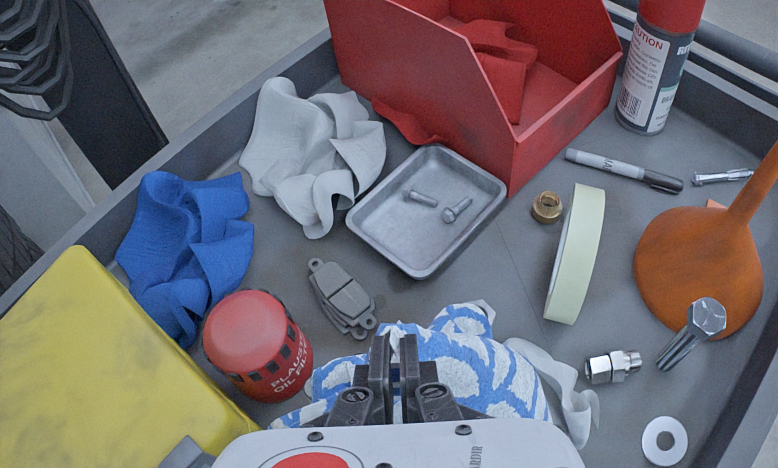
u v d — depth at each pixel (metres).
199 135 0.558
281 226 0.551
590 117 0.557
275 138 0.606
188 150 0.559
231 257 0.498
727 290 0.383
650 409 0.394
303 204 0.506
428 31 0.446
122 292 0.407
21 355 0.377
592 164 0.527
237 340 0.389
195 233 0.511
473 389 0.254
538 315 0.458
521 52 0.569
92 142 0.917
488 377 0.258
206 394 0.342
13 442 0.335
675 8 0.404
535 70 0.622
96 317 0.386
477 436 0.131
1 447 0.334
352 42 0.566
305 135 0.591
